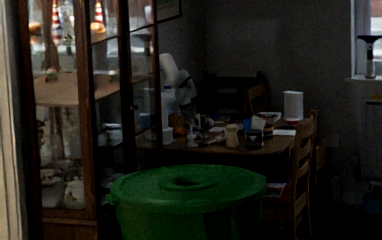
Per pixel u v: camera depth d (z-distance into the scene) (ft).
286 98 20.329
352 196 22.810
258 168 21.146
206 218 13.681
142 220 13.881
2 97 14.943
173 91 18.988
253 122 18.904
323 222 21.686
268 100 23.081
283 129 19.606
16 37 15.091
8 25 14.762
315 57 22.501
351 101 22.425
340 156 22.767
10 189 15.221
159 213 13.646
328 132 22.749
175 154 21.648
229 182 14.620
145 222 13.857
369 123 22.018
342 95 22.467
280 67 22.825
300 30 22.493
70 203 15.580
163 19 20.636
